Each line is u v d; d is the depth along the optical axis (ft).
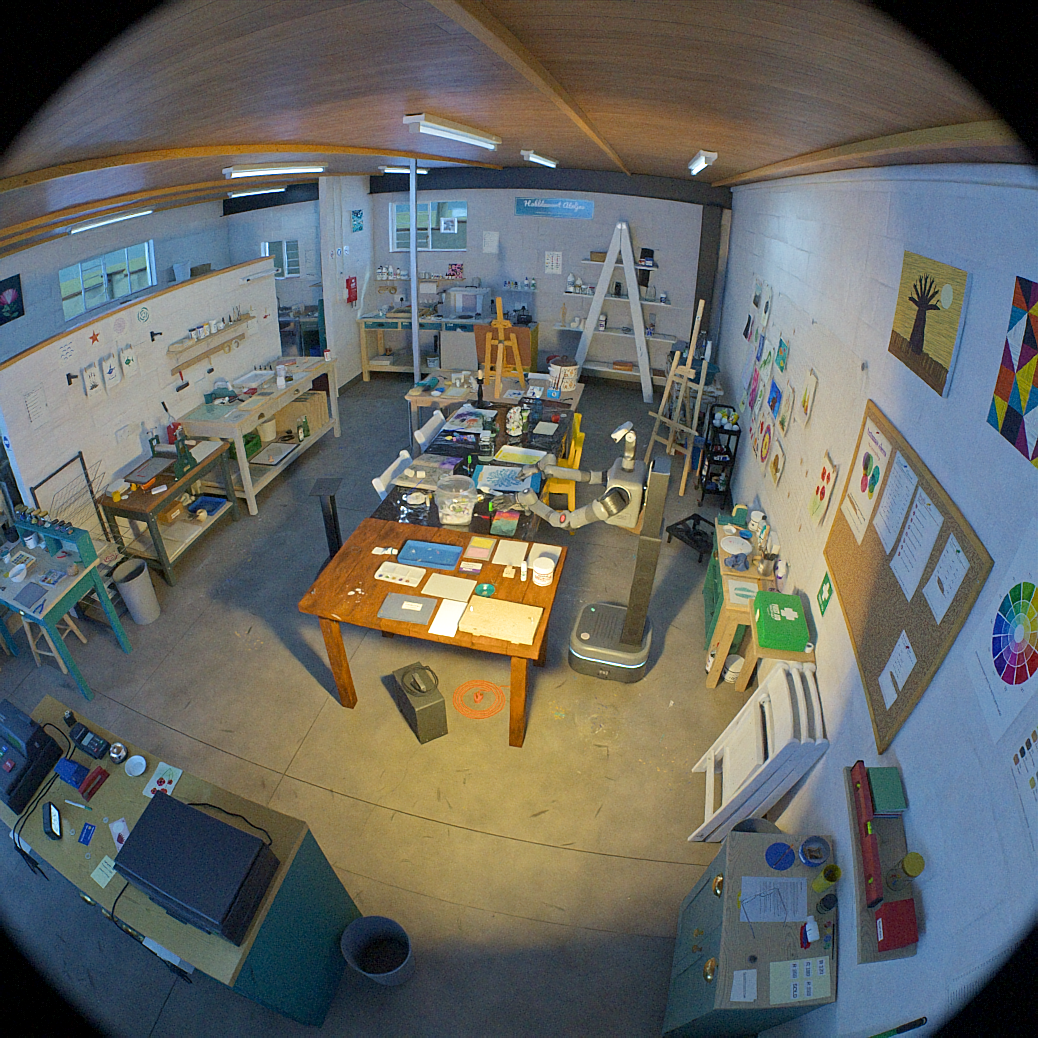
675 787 8.830
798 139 5.078
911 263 4.750
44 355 9.041
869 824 3.802
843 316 7.398
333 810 8.280
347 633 11.753
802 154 6.155
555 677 10.948
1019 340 2.895
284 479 17.243
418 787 8.796
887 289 5.650
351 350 23.488
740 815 7.319
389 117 6.121
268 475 15.946
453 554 9.712
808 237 9.069
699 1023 4.392
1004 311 3.140
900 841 3.725
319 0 1.737
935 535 4.407
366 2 1.884
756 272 14.347
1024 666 2.744
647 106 4.975
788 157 6.838
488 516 10.926
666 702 10.412
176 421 14.166
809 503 8.458
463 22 2.104
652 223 20.351
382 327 23.304
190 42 1.827
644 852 7.830
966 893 2.557
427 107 5.559
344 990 5.741
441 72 3.744
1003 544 3.274
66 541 8.825
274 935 4.280
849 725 5.778
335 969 5.711
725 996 3.860
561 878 7.494
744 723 7.911
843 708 6.087
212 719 9.537
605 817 8.395
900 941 2.798
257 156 8.354
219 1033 4.718
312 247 23.696
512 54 2.809
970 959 2.119
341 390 23.364
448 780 8.946
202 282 13.903
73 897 5.802
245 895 3.927
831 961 3.954
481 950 6.479
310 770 8.886
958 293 3.801
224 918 3.597
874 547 5.878
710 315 21.923
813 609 7.926
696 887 6.227
